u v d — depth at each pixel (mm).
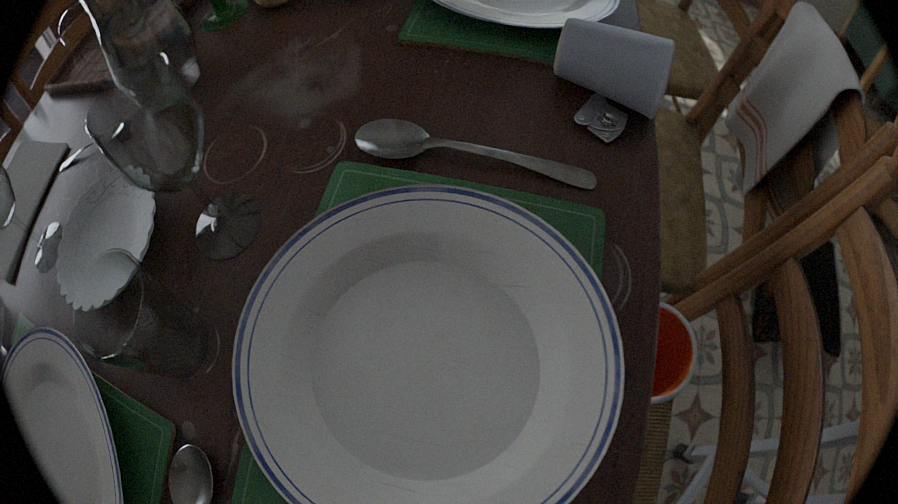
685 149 766
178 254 313
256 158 354
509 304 288
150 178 347
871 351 217
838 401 911
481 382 266
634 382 274
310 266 285
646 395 270
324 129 366
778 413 925
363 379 266
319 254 289
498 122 369
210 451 246
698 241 678
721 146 1336
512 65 403
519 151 356
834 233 297
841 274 1114
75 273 284
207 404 262
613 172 349
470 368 270
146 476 225
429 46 415
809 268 977
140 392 260
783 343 354
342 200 327
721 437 414
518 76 396
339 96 384
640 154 358
